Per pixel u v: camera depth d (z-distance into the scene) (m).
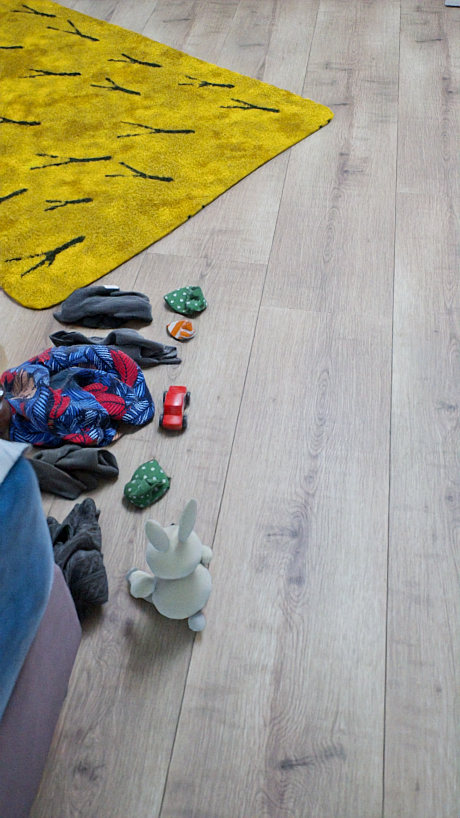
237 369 1.655
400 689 1.195
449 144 2.281
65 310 1.725
